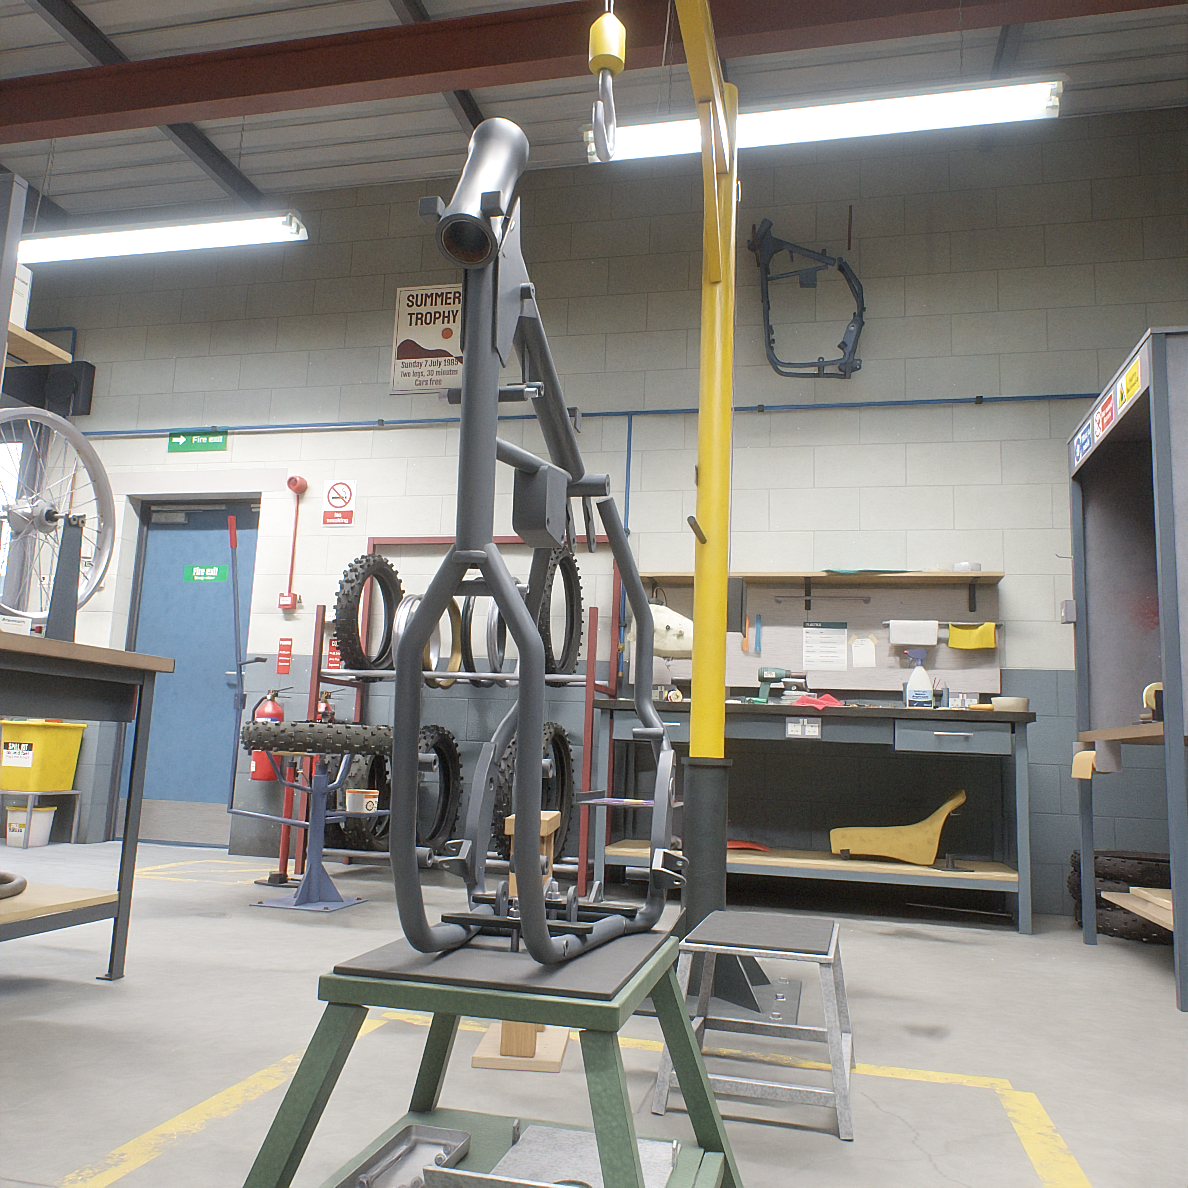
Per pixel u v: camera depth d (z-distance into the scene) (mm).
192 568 6146
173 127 5387
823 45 4122
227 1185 1450
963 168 5231
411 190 5976
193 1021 2278
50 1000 2404
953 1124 1825
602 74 1329
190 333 6178
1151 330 3083
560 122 5362
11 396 6028
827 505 5119
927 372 5108
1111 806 4606
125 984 2588
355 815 4207
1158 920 3169
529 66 4323
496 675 4814
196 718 5979
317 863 4019
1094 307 4970
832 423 5179
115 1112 1711
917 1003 2750
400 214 5968
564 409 1223
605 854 4620
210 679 5999
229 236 4916
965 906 4679
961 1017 2616
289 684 5652
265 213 4824
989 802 4726
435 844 4975
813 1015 2571
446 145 5610
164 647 6105
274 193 6178
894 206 5284
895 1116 1854
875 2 4037
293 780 4544
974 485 4968
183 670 6050
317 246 6066
